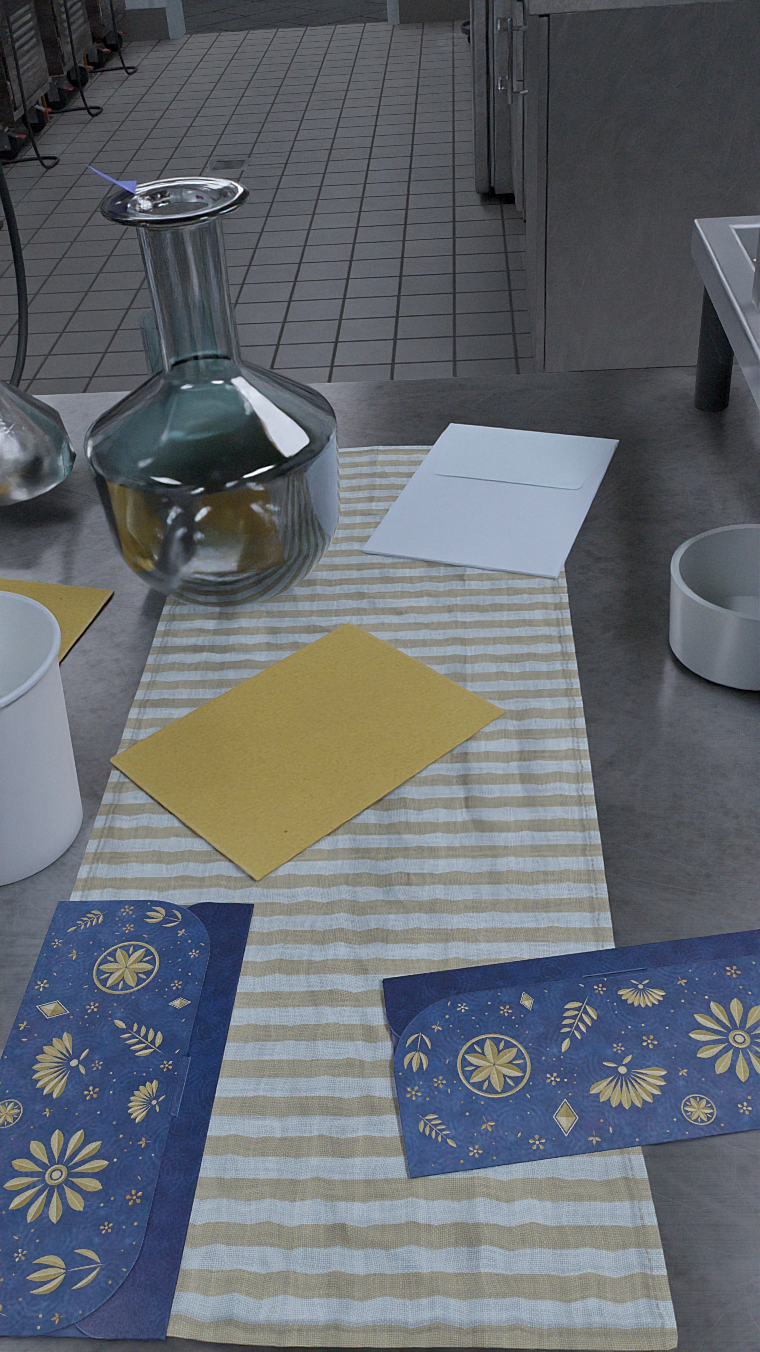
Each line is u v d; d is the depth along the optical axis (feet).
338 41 21.045
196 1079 1.556
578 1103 1.495
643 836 1.847
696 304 8.732
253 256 12.877
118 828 1.931
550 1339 1.288
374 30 21.569
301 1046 1.590
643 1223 1.378
